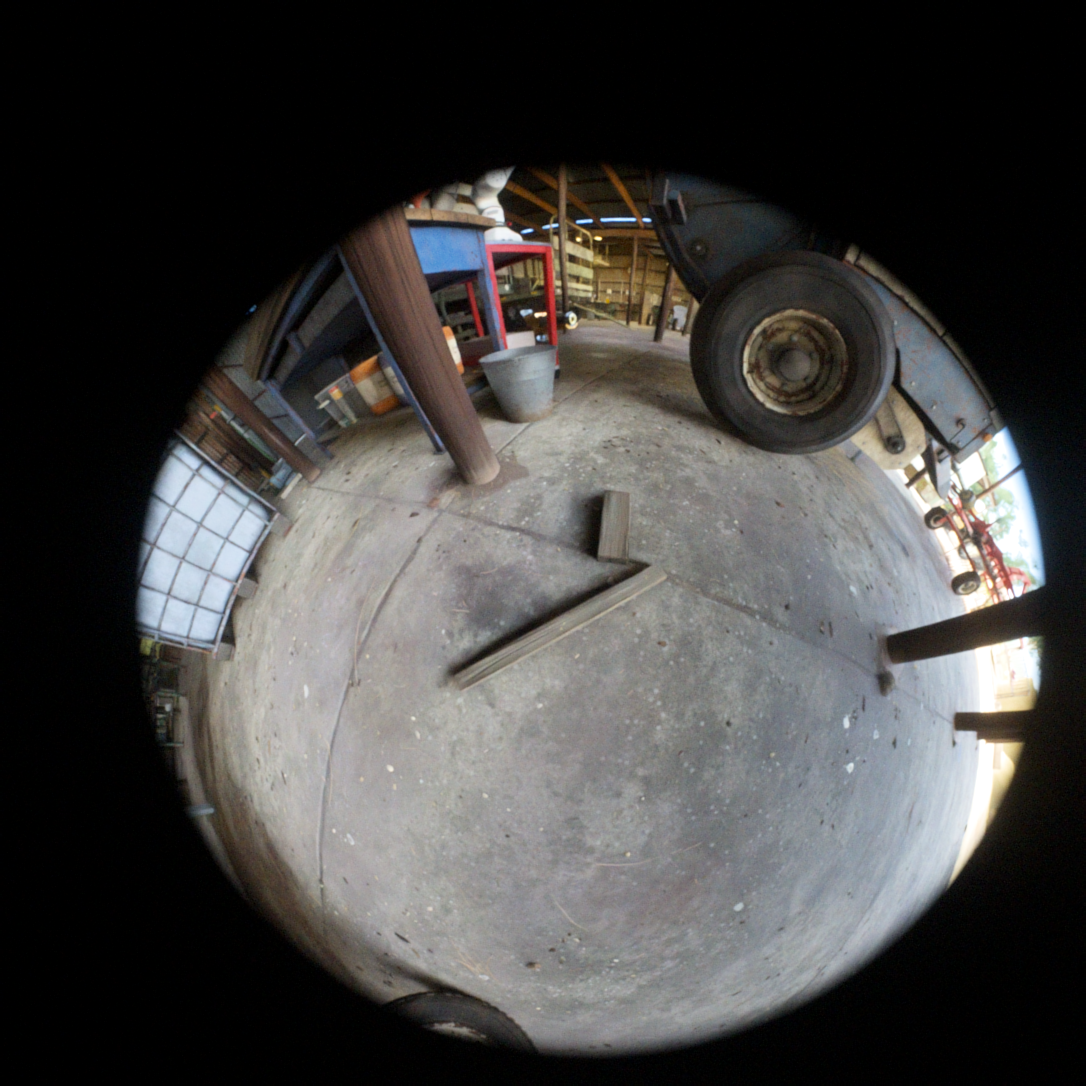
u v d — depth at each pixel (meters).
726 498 0.570
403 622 0.423
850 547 0.556
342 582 0.457
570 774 0.337
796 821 0.267
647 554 0.488
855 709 0.353
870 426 0.408
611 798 0.322
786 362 0.317
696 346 0.421
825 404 0.353
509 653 0.388
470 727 0.358
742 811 0.297
